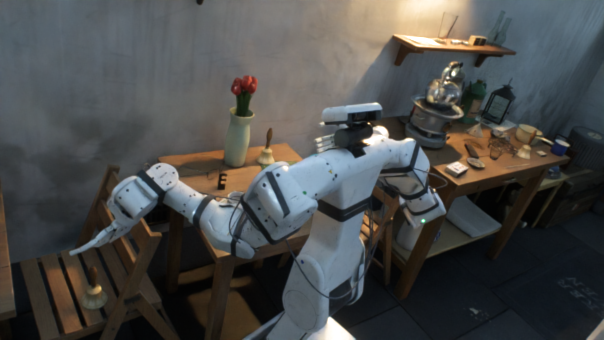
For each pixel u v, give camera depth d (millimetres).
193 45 1616
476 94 2550
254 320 2081
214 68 1715
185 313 2027
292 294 1261
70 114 1505
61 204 1669
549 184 3010
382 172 1283
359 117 1066
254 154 1954
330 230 1165
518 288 2730
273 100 1964
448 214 2816
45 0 1284
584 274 3024
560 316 2588
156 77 1604
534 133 2324
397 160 1226
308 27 1854
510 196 3288
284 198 950
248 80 1639
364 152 1120
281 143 2137
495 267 2868
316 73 2017
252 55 1778
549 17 2853
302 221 1011
